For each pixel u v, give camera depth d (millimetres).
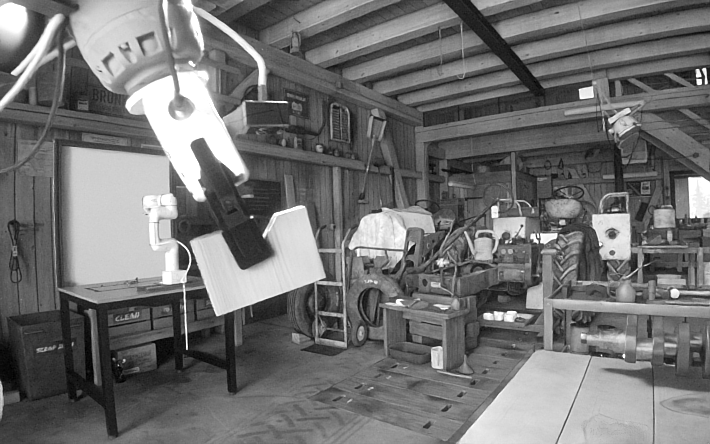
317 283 3984
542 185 9601
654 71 5869
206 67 4523
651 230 5120
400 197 7669
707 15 4187
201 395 2791
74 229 2718
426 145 8451
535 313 4960
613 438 631
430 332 3663
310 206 5795
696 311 1358
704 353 755
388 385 2912
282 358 3585
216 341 4174
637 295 1710
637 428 653
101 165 2872
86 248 2779
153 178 3188
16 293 3020
